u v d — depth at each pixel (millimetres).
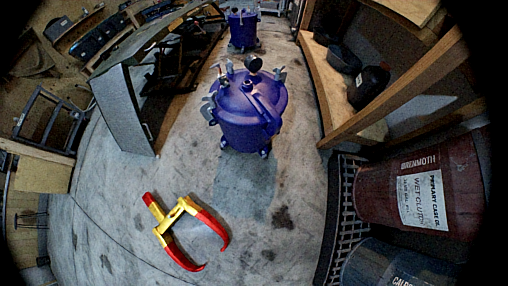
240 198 653
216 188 678
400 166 237
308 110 792
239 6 1979
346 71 603
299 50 1053
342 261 387
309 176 658
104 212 653
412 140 298
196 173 712
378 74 318
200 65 970
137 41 409
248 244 572
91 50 775
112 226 616
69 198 709
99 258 508
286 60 987
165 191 689
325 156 685
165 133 818
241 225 608
